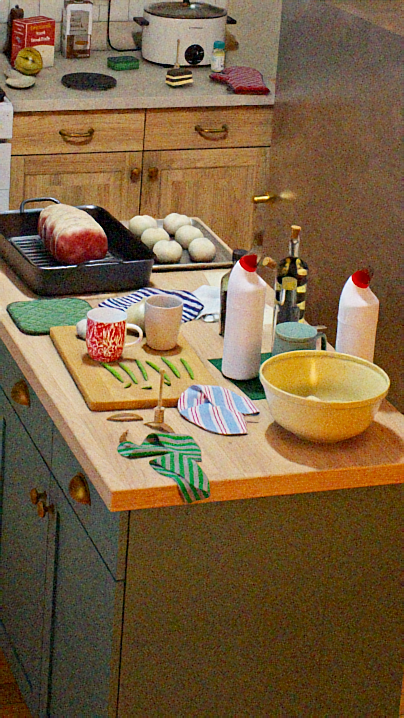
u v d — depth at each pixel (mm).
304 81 5947
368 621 3742
